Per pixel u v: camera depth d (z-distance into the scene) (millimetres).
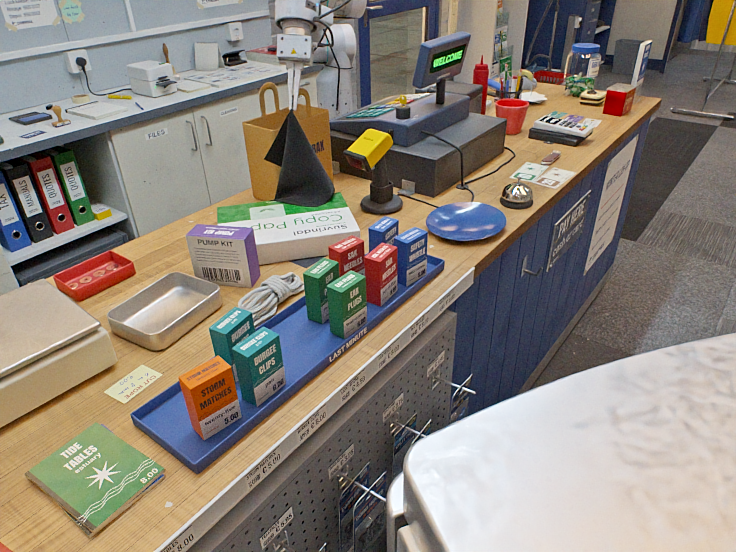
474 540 579
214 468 727
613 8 6179
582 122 1928
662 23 6109
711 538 574
